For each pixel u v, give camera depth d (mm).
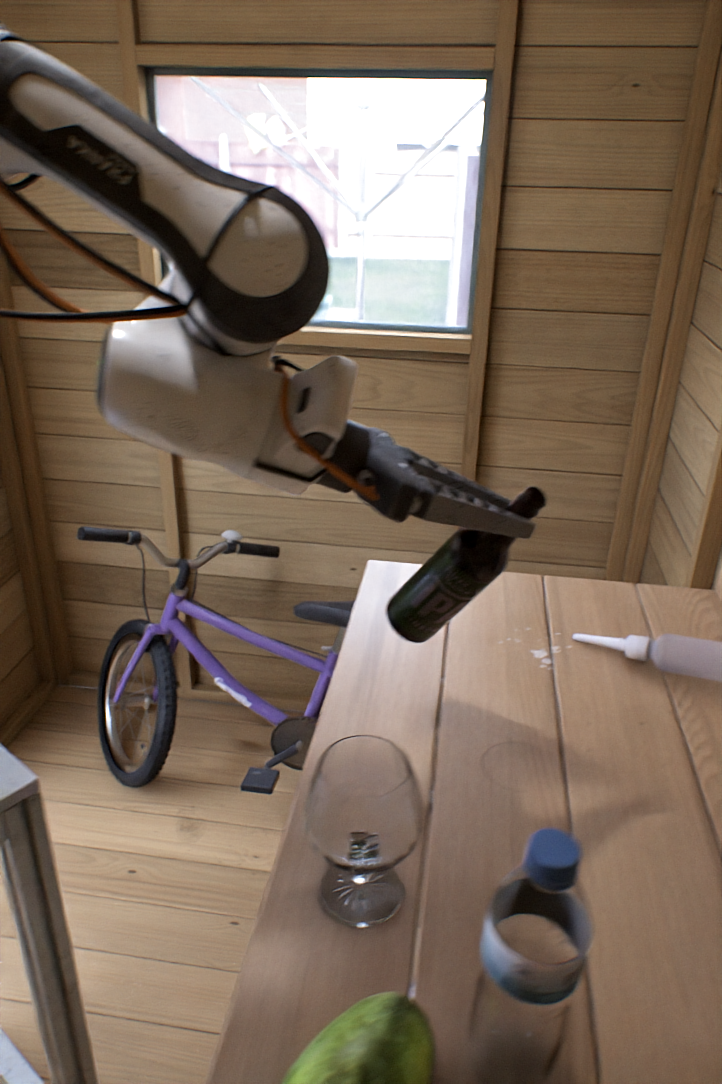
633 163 1584
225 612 2188
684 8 1466
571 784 795
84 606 2250
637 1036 571
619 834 738
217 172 525
